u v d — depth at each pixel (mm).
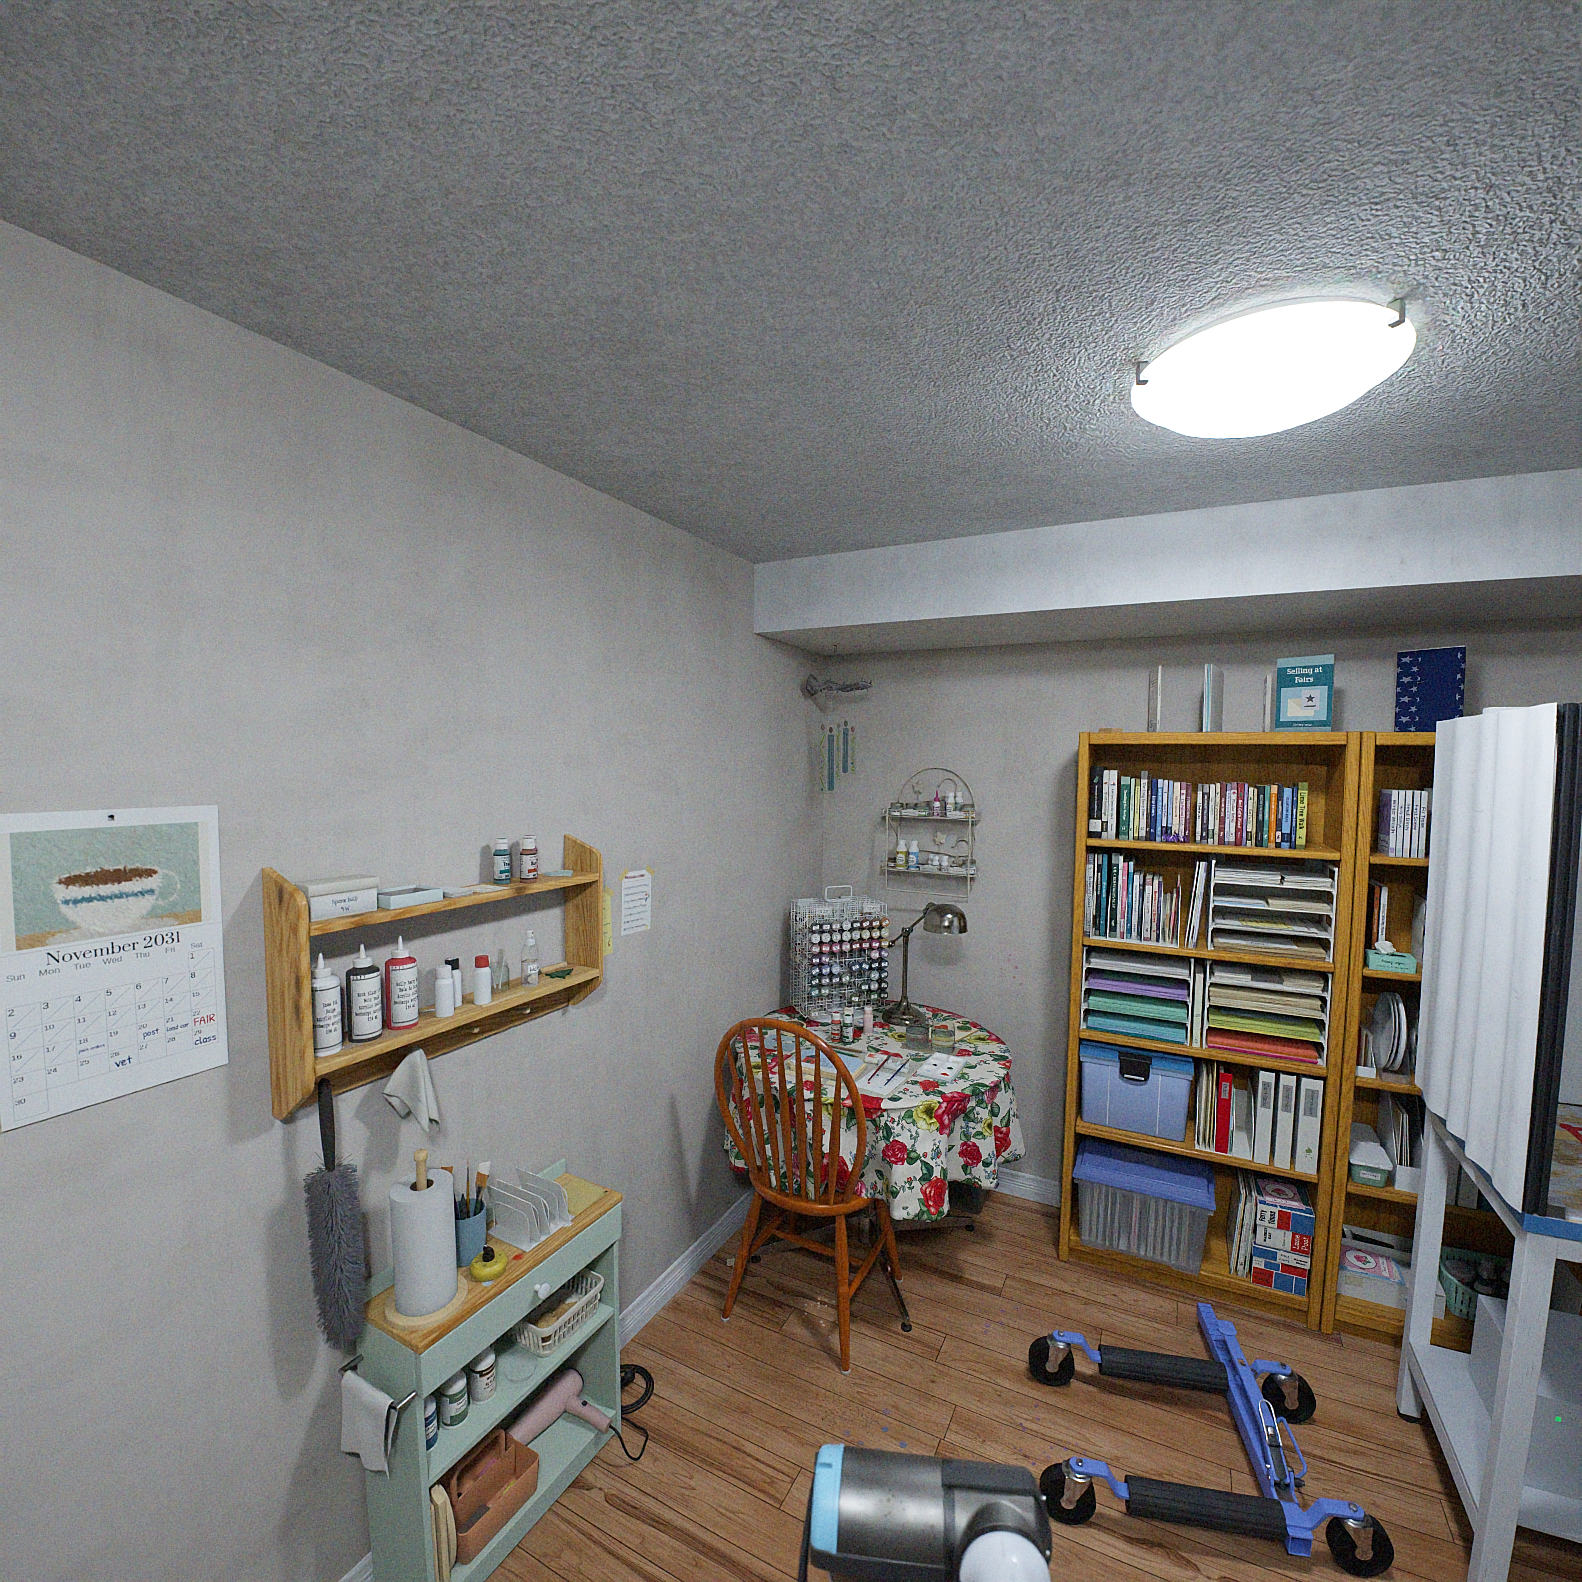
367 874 1374
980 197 874
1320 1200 2098
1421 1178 1792
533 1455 1562
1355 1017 2045
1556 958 1231
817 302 1093
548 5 639
